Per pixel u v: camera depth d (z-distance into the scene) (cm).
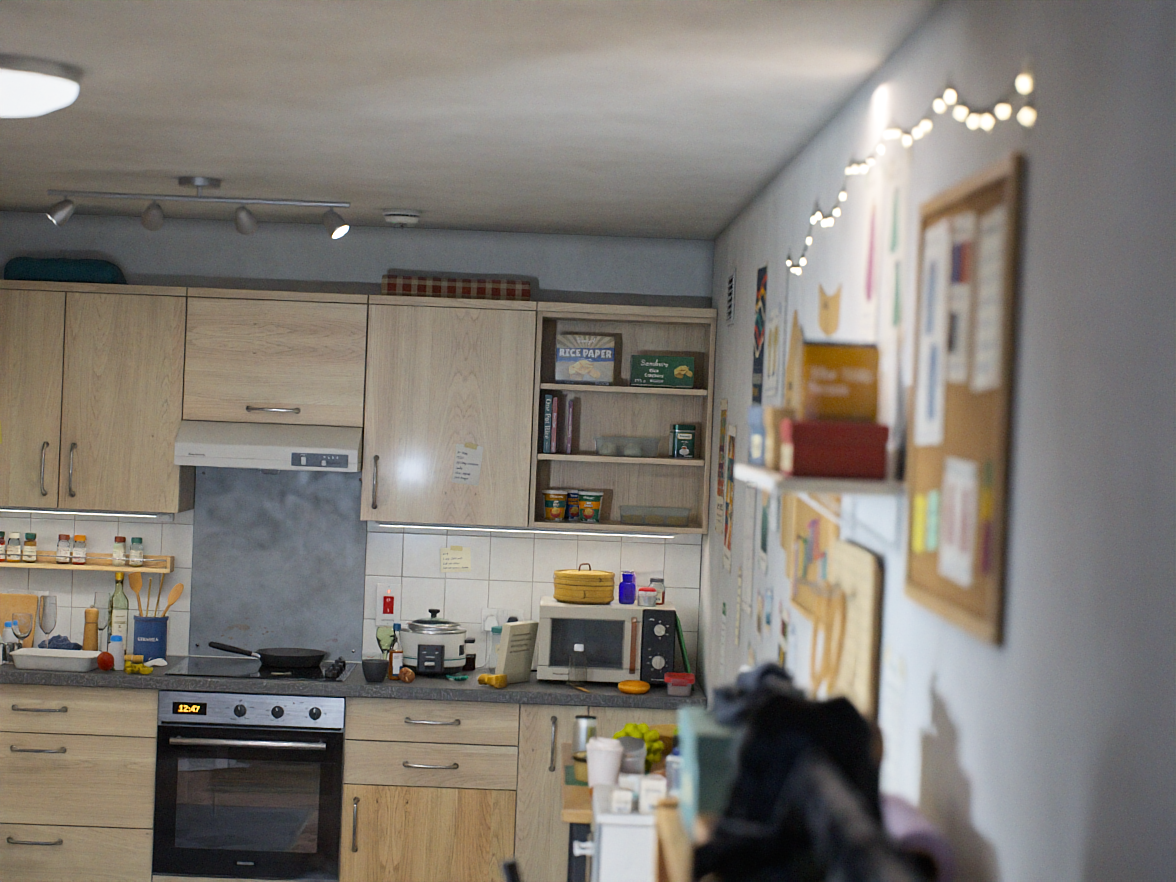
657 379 782.1
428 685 747.0
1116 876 207.4
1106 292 220.3
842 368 350.4
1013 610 258.4
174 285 800.6
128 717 744.4
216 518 800.9
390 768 745.6
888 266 367.2
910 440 328.3
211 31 378.8
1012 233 261.5
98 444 768.0
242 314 767.9
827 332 448.1
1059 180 243.4
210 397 768.2
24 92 420.1
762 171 564.4
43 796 744.5
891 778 343.0
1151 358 202.5
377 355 768.6
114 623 783.9
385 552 801.8
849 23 346.0
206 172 626.0
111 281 774.7
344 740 747.3
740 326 669.2
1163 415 197.7
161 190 689.2
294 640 801.8
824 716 230.5
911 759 325.8
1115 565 212.4
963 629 280.1
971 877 277.0
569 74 411.5
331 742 743.0
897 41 360.7
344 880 745.9
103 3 355.3
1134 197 210.9
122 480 768.3
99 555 799.6
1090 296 226.9
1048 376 244.9
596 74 410.2
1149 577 200.2
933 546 307.6
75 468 768.0
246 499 801.0
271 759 742.9
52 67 421.3
